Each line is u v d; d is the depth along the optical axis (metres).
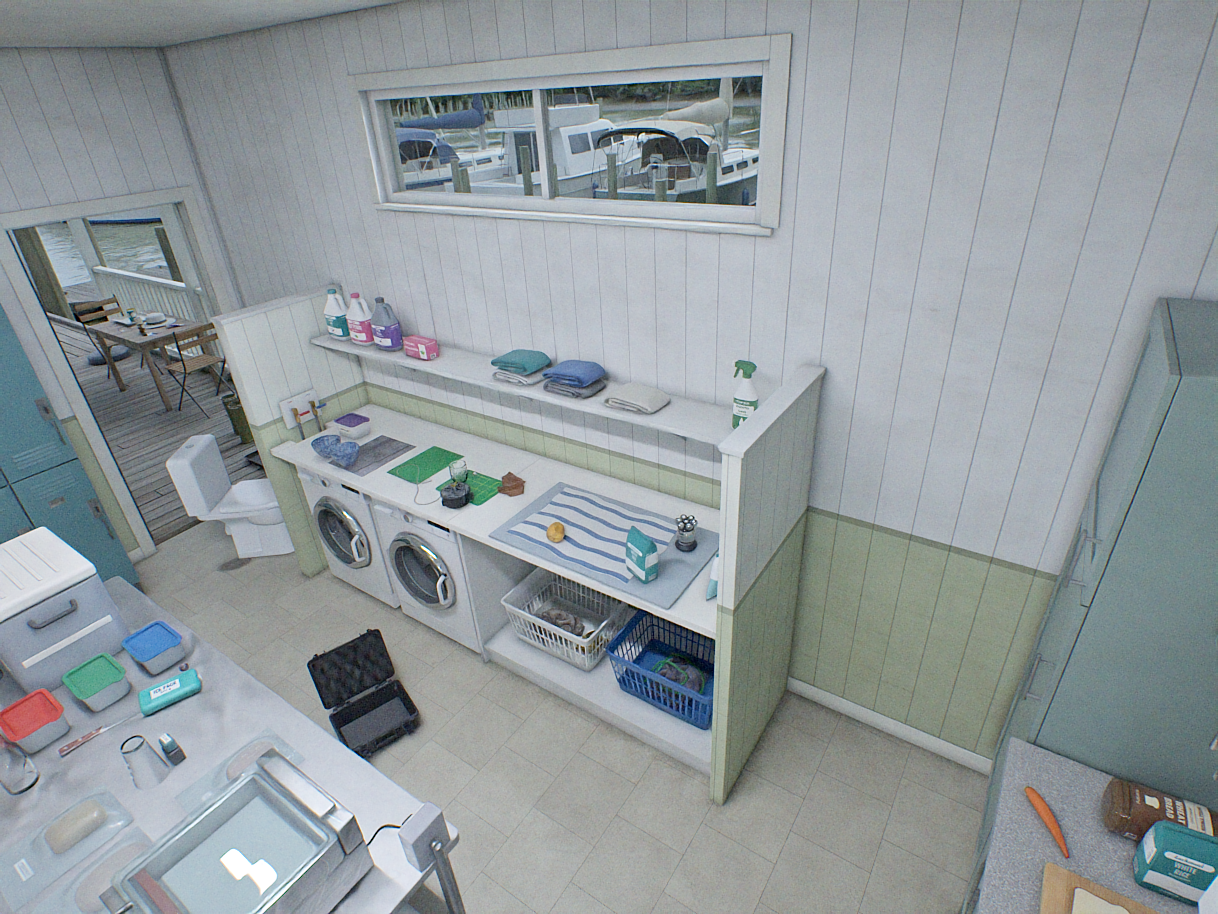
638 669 2.825
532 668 3.165
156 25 2.843
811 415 2.346
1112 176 1.669
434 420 3.796
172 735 1.978
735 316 2.441
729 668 2.254
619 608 3.129
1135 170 1.639
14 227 3.387
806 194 2.112
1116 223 1.705
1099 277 1.775
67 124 3.465
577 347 2.942
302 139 3.382
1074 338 1.869
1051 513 2.111
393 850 1.642
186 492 3.906
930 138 1.856
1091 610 1.562
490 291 3.096
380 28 2.786
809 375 2.267
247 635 3.630
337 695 3.024
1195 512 1.355
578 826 2.593
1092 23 1.566
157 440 5.874
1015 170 1.778
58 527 3.488
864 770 2.739
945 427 2.184
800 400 2.190
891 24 1.791
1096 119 1.638
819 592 2.775
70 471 3.475
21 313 3.495
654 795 2.691
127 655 2.283
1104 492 1.752
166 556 4.318
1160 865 1.413
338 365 3.855
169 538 4.569
